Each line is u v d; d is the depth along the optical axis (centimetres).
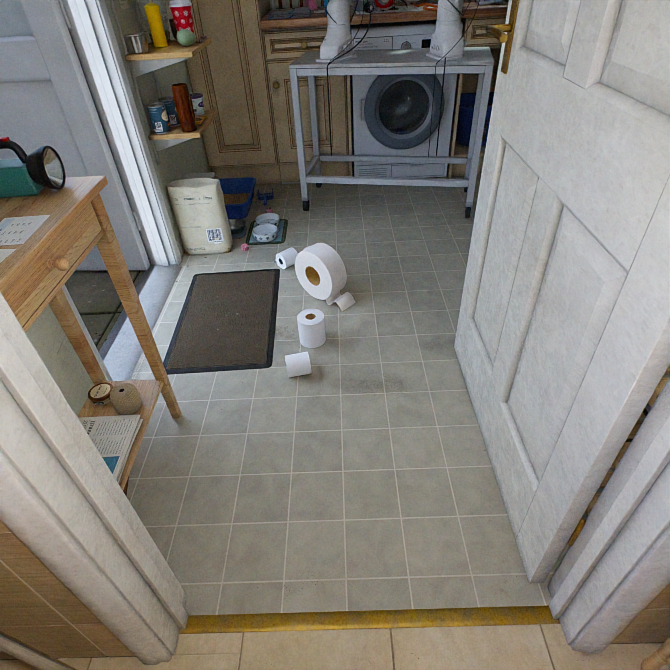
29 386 57.1
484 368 137.1
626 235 66.3
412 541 118.8
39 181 97.5
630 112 64.3
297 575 113.7
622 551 77.8
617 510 76.7
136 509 129.5
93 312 204.6
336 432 146.8
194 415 155.2
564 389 88.3
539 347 98.5
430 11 239.6
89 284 222.5
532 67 95.2
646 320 62.7
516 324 110.2
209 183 225.4
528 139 98.7
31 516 61.6
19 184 97.7
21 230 86.5
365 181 254.2
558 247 88.0
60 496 64.2
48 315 129.4
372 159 280.5
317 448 142.4
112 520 75.5
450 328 183.7
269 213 262.3
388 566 114.3
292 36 249.3
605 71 71.2
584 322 79.7
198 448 144.6
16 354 55.1
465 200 274.0
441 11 211.6
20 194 99.0
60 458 63.7
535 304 102.0
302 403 156.9
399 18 241.3
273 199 288.8
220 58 255.7
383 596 109.0
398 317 190.7
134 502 131.2
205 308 201.3
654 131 59.6
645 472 69.0
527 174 102.4
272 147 286.4
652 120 60.1
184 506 129.5
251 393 161.7
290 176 304.2
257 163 292.7
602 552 83.0
